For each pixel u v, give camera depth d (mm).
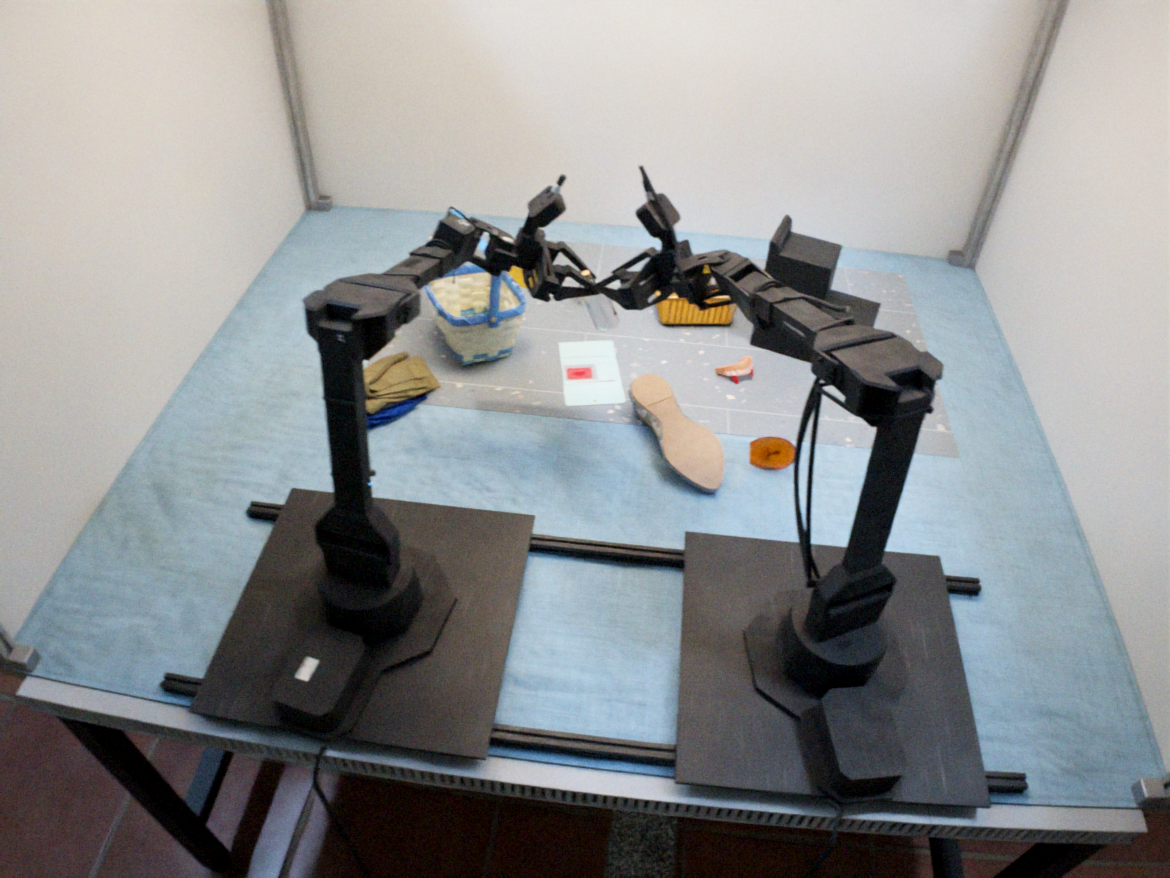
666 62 1596
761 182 1752
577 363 1499
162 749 1825
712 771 932
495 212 1882
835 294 1487
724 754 947
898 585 1130
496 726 973
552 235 1831
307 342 1532
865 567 907
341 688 937
